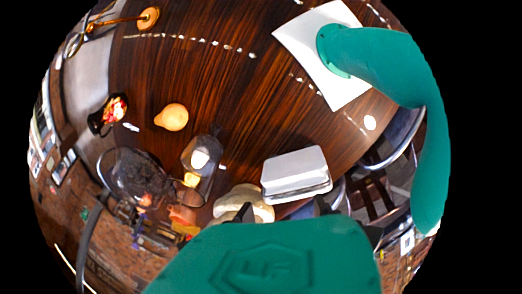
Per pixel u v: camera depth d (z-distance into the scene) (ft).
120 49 0.673
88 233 3.905
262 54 0.737
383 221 2.255
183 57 0.799
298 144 1.153
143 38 0.646
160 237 6.882
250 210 0.479
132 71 0.865
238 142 1.252
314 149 1.058
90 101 4.435
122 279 7.987
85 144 7.888
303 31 0.527
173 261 0.173
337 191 5.071
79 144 8.475
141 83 0.956
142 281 9.642
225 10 0.528
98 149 7.593
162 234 7.261
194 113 1.122
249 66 0.810
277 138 1.155
